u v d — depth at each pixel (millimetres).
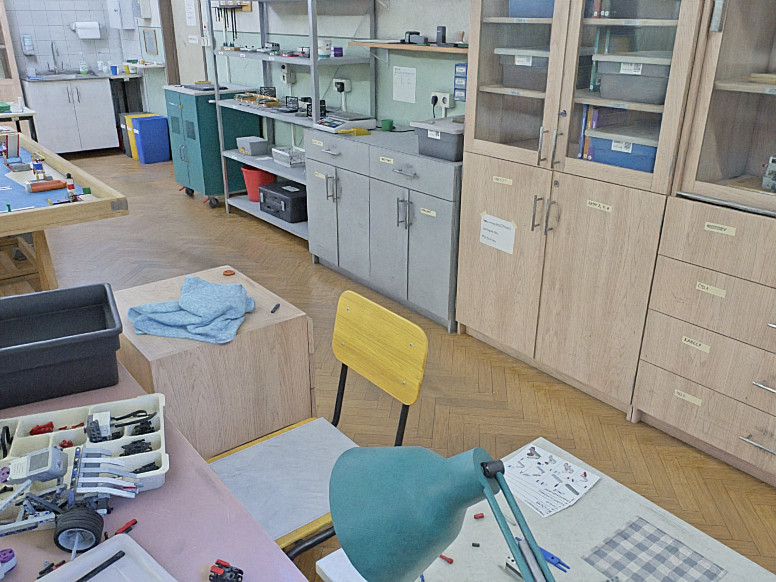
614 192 2444
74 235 4834
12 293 3260
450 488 645
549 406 2762
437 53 3734
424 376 2986
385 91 4171
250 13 5238
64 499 1082
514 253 2910
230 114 5304
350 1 4227
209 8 4794
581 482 1209
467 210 3076
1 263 3644
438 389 2884
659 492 2271
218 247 4599
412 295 3519
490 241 3008
